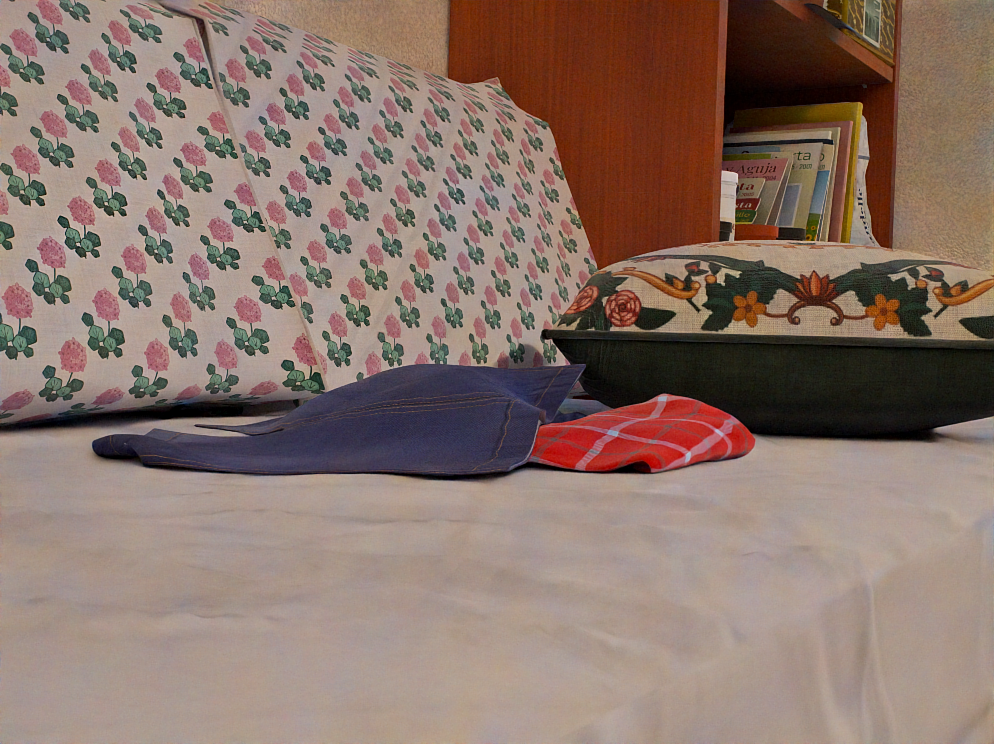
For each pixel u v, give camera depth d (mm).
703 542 497
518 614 356
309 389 1104
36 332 881
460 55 1822
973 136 2300
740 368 1041
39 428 952
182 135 1102
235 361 1042
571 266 1659
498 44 1789
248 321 1071
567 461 766
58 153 956
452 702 293
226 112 1182
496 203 1521
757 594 440
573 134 1729
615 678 329
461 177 1475
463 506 591
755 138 2299
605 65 1702
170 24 1149
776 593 446
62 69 1004
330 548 469
